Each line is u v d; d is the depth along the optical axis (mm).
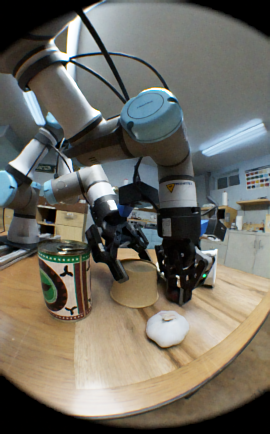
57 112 93
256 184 1613
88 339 85
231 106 856
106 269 317
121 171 2646
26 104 770
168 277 214
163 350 83
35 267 208
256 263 1065
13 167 172
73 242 174
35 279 165
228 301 175
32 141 204
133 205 211
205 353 71
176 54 447
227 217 1726
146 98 87
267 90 414
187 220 167
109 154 146
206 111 1070
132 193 190
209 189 2720
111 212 223
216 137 1493
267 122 795
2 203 162
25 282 141
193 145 1857
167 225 176
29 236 284
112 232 217
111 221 234
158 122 85
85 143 131
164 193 187
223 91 707
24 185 217
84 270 129
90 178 262
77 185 258
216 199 2501
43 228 1813
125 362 63
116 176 2602
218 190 2464
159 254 242
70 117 105
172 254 203
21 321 63
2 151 1438
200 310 160
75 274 116
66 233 1671
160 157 144
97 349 74
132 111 92
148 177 2897
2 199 161
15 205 213
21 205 242
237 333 88
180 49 386
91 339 86
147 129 90
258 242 1104
